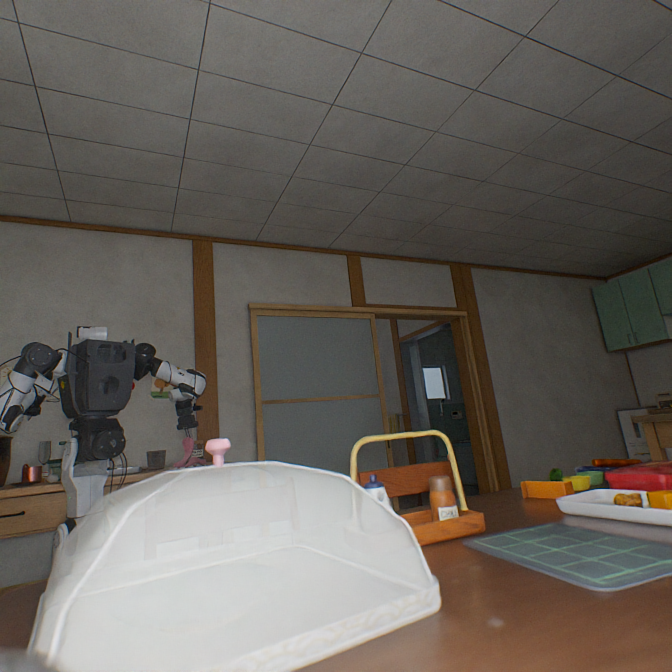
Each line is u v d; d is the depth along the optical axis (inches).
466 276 171.60
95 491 70.70
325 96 81.33
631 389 197.43
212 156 94.83
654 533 22.38
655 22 72.70
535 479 159.66
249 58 71.71
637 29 73.70
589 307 200.36
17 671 3.70
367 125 90.13
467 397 160.09
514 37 72.83
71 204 107.18
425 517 28.67
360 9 65.34
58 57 68.12
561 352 184.06
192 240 128.17
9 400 65.36
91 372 68.29
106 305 113.93
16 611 20.31
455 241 151.78
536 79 82.41
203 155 94.21
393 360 215.33
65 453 69.83
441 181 113.58
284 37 68.62
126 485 84.11
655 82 86.28
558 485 34.09
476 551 22.39
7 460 88.04
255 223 125.46
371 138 94.24
